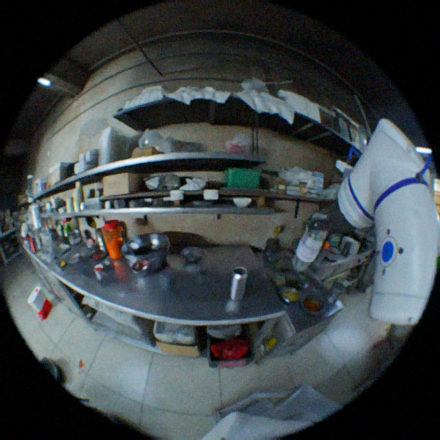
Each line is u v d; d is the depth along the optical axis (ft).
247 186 2.412
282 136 2.772
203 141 2.794
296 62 1.597
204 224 3.413
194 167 2.980
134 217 3.265
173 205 2.301
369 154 0.211
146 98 1.515
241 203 2.117
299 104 1.577
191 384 1.335
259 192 2.114
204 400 0.862
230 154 1.832
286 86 2.175
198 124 2.646
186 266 2.575
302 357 1.705
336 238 2.839
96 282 1.586
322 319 1.181
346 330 1.787
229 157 1.849
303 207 3.391
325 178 3.131
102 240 2.775
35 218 1.482
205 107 1.907
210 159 2.126
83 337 1.388
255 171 2.316
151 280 2.034
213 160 2.220
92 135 2.320
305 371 1.185
